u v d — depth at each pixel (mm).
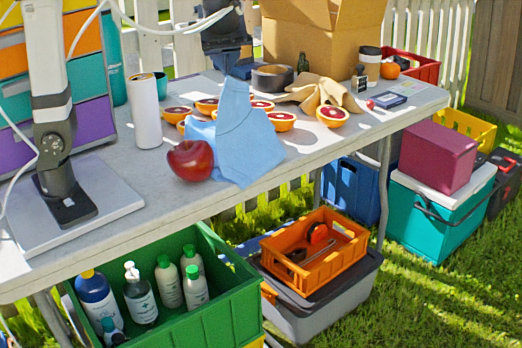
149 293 996
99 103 809
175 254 1129
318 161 845
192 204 682
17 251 565
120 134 910
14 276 519
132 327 1038
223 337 941
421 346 1212
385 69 1176
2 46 617
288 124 870
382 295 1405
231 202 737
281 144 791
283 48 1260
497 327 1233
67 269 572
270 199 1846
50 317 680
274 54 1303
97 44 756
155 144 844
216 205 717
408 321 1302
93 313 915
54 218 608
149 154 827
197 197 696
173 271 1058
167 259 1043
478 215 1631
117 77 1020
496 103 2576
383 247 1634
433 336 1231
